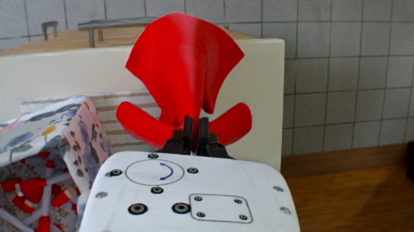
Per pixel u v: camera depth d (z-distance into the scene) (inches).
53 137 14.29
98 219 5.61
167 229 5.37
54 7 50.80
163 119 19.47
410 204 71.68
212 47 18.70
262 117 23.89
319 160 64.83
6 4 49.57
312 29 57.19
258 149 24.56
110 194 6.24
